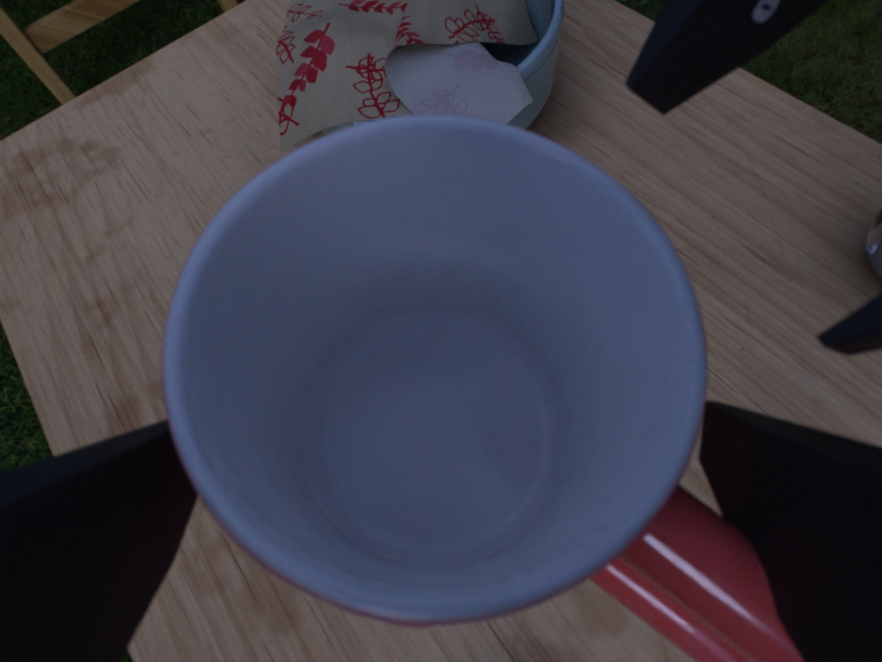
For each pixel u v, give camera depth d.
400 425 0.141
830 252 0.467
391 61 0.503
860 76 1.331
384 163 0.097
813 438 0.075
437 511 0.135
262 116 0.658
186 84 0.709
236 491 0.077
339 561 0.085
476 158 0.097
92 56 1.869
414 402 0.143
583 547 0.075
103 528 0.073
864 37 1.360
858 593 0.066
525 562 0.087
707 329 0.454
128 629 0.078
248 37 0.733
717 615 0.081
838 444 0.073
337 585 0.070
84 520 0.070
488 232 0.115
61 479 0.066
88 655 0.071
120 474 0.075
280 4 0.755
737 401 0.425
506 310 0.138
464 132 0.093
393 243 0.119
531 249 0.113
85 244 0.610
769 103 0.548
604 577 0.116
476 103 0.477
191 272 0.083
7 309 0.585
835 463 0.068
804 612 0.074
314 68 0.519
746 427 0.083
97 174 0.658
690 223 0.501
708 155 0.531
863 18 1.382
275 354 0.114
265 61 0.704
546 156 0.092
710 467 0.095
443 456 0.139
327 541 0.100
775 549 0.079
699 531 0.082
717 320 0.456
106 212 0.627
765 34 0.090
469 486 0.137
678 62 0.088
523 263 0.119
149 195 0.628
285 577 0.071
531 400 0.144
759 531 0.082
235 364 0.097
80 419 0.510
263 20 0.745
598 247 0.099
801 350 0.434
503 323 0.144
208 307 0.086
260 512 0.080
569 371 0.130
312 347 0.131
